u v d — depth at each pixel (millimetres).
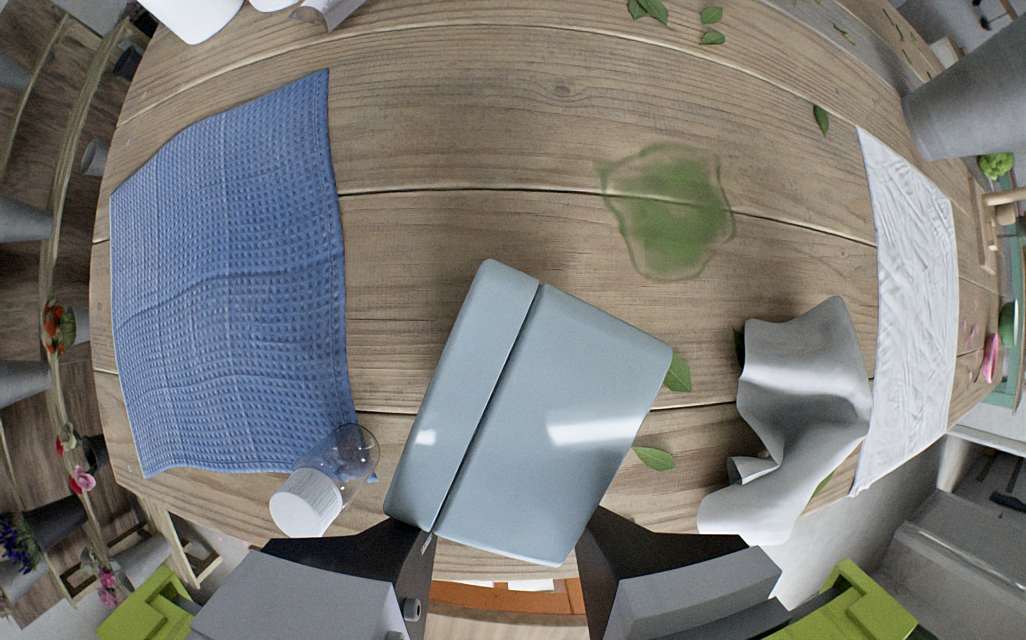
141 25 617
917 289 231
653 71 206
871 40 220
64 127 496
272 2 169
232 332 196
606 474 86
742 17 208
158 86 178
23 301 438
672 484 218
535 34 200
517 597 267
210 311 194
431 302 205
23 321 440
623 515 217
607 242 209
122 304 186
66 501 415
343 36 193
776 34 210
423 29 196
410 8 194
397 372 205
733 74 209
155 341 191
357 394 204
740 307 215
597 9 201
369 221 200
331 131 196
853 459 232
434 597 246
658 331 212
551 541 86
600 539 77
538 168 205
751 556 54
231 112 187
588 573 79
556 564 87
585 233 208
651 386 86
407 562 67
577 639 233
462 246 204
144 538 894
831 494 232
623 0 202
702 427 217
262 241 195
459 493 83
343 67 194
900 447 239
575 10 201
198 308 193
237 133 189
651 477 217
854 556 1312
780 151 214
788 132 214
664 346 87
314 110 192
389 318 204
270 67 189
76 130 440
